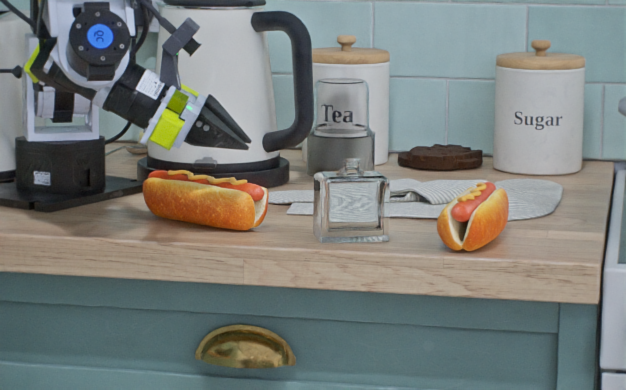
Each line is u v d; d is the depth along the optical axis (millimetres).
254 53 1910
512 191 1885
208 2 1883
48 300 1706
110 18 1540
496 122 2058
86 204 1815
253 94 1910
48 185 1830
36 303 1718
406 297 1630
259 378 1681
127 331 1703
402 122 2185
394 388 1650
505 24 2135
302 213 1766
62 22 1575
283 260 1606
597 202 1856
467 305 1619
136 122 1614
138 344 1704
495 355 1630
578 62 2020
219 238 1646
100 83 1569
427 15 2153
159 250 1629
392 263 1585
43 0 1575
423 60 2164
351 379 1665
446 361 1641
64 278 1698
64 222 1719
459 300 1620
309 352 1668
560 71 2006
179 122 1550
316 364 1669
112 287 1690
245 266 1615
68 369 1716
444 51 2157
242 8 1896
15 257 1661
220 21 1886
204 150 1896
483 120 2163
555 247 1616
